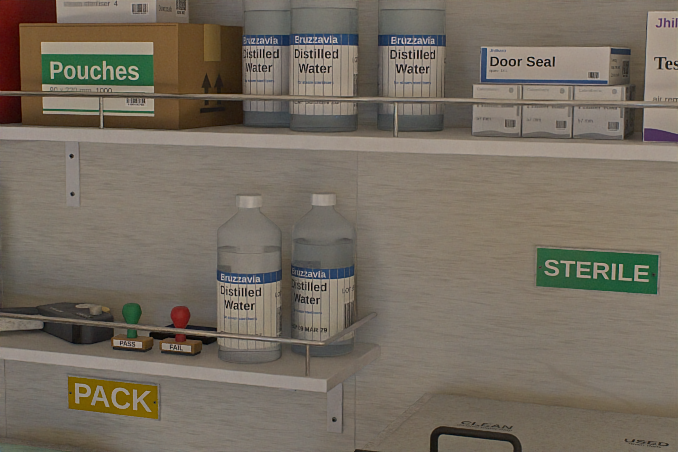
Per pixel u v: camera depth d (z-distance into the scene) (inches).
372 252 71.39
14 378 81.11
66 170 77.53
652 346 66.51
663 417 64.23
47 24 66.92
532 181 67.66
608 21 65.22
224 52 68.86
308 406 74.00
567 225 67.29
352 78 63.43
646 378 66.83
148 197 76.02
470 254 69.38
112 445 79.12
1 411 81.80
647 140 57.08
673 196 65.17
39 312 74.62
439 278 70.18
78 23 66.18
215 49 67.83
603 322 67.26
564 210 67.25
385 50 64.18
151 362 67.29
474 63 67.98
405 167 70.08
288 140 61.19
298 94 63.30
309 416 74.06
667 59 56.37
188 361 67.45
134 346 69.50
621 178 65.99
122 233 76.97
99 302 78.16
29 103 67.97
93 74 66.17
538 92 59.35
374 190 70.89
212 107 67.93
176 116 64.60
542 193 67.55
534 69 59.41
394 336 71.56
